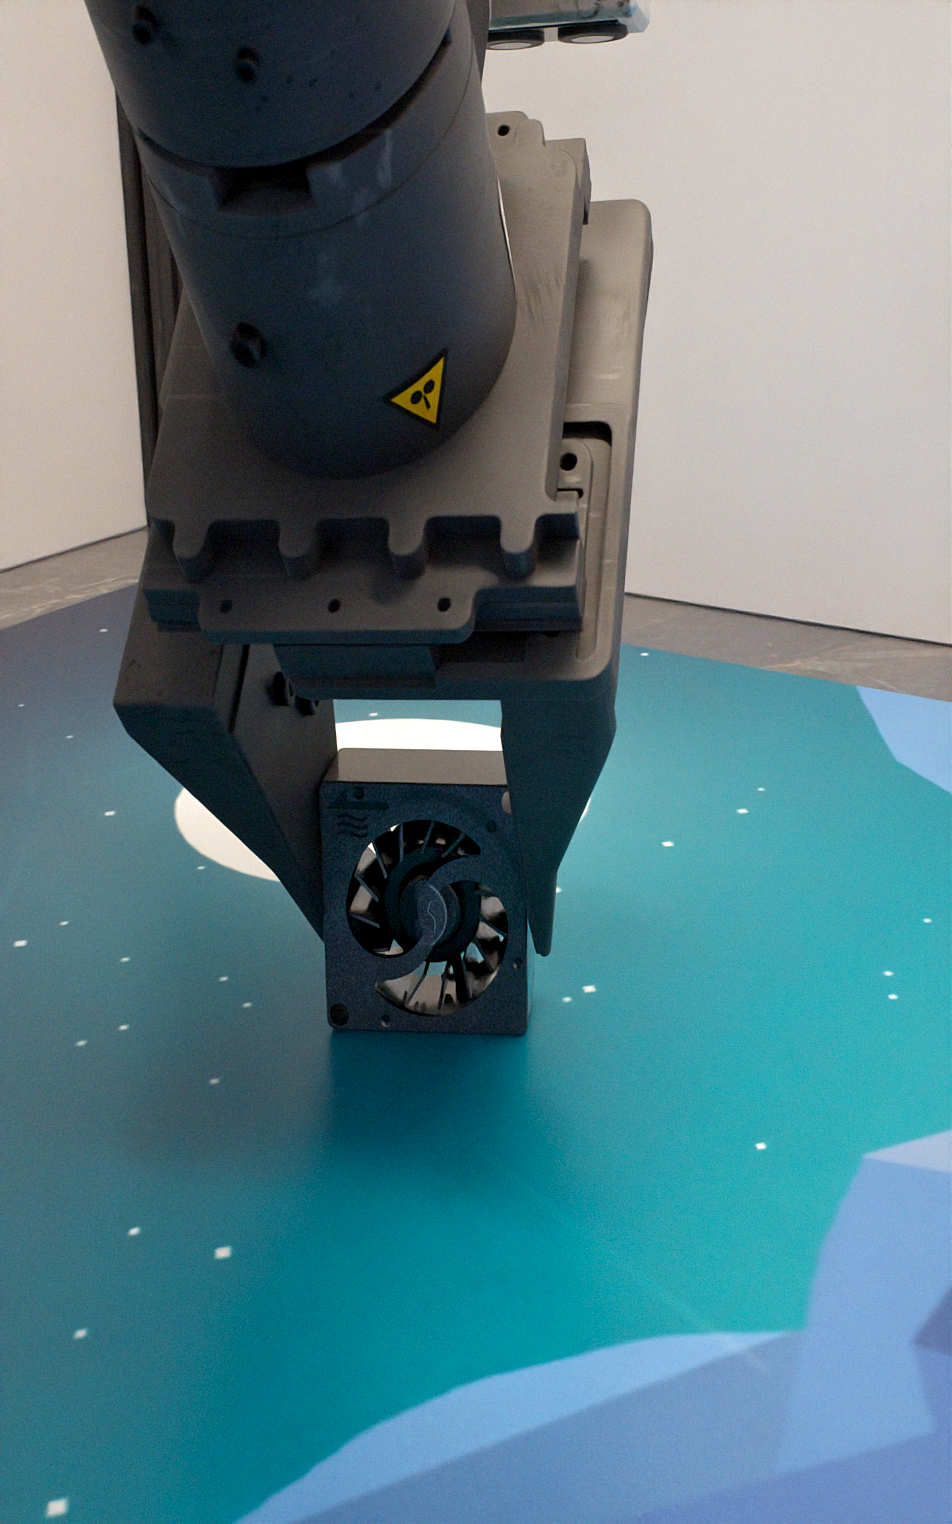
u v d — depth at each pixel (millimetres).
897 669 592
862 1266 297
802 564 640
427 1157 329
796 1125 337
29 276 731
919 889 432
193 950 410
